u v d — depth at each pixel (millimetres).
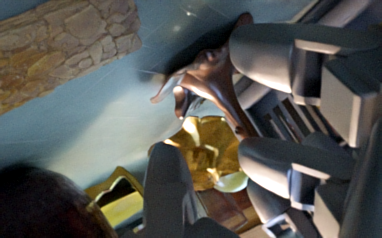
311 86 160
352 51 137
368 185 90
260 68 161
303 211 313
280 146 191
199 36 216
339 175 170
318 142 250
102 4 137
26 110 187
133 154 370
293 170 181
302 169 178
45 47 142
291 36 152
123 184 472
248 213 909
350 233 86
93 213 240
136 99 249
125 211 562
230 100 241
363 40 139
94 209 244
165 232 121
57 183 239
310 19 271
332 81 134
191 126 358
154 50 202
